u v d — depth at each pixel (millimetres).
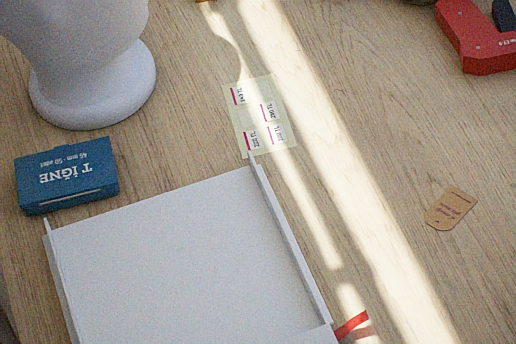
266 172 1169
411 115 1197
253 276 1083
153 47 1299
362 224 1117
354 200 1136
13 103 1267
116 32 1159
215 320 1057
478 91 1208
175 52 1290
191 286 1083
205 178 1173
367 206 1130
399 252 1092
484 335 1027
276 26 1299
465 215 1111
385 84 1227
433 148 1166
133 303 1078
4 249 1143
